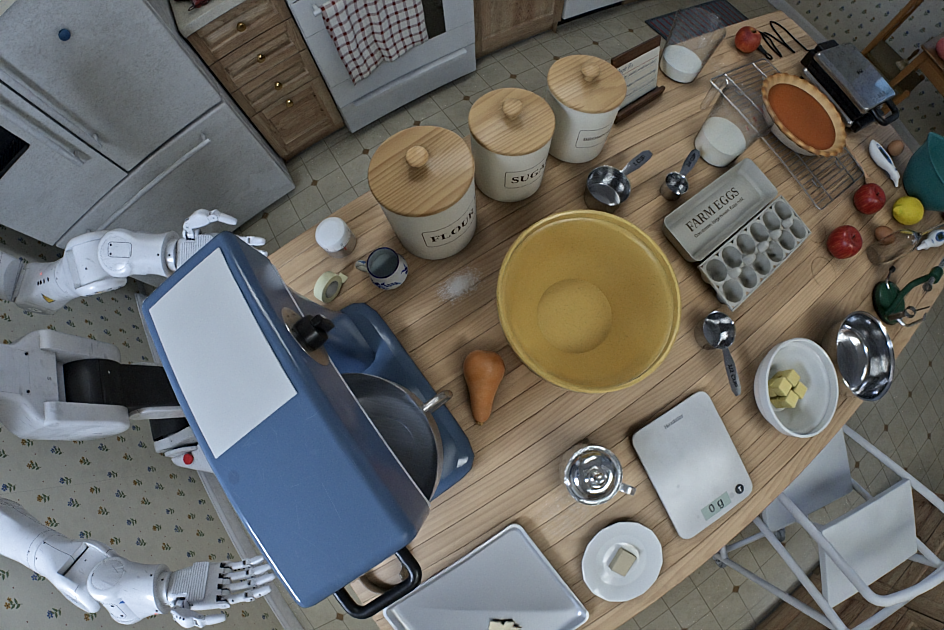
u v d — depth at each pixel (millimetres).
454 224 573
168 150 1087
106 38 656
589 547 569
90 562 399
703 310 656
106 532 846
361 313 628
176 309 306
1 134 661
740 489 575
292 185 1656
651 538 569
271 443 284
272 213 1720
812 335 643
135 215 1196
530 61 1868
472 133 554
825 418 543
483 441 622
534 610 565
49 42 553
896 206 660
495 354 599
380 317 638
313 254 690
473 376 583
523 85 1833
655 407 626
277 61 1214
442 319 662
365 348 602
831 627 660
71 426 529
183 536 1132
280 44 1160
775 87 696
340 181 1741
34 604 524
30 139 694
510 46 1895
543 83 1835
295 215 1713
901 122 1725
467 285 672
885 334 567
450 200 508
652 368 511
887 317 596
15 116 592
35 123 675
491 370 579
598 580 564
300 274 683
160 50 792
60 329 1031
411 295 671
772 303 656
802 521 792
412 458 566
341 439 286
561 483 607
